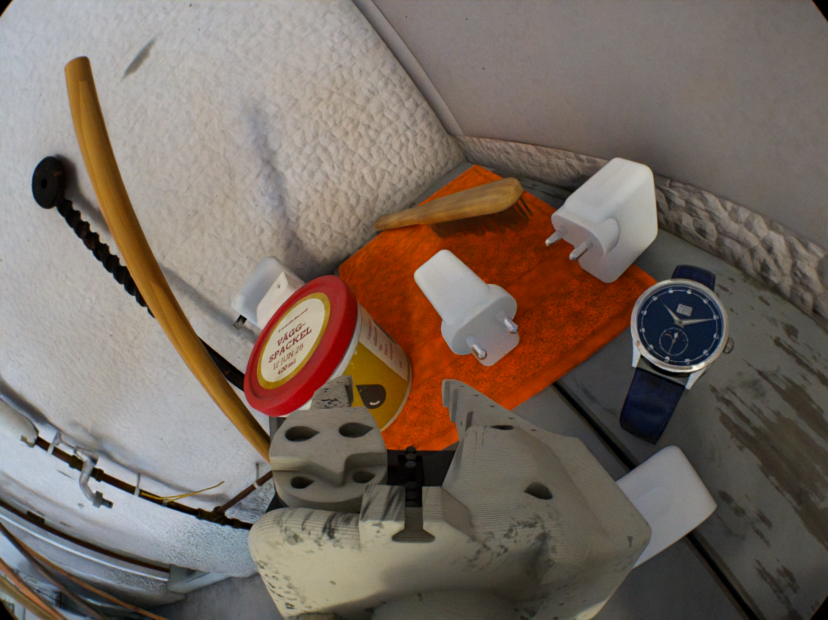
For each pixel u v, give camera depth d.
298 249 0.413
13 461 0.311
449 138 0.402
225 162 0.316
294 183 0.364
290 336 0.198
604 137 0.175
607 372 0.153
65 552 0.651
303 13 0.249
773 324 0.097
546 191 0.274
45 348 0.292
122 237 0.146
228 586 1.035
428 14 0.203
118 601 0.451
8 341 0.243
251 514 0.724
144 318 0.364
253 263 0.398
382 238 0.397
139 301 0.290
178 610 1.052
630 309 0.160
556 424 0.154
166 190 0.300
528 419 0.166
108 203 0.132
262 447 0.288
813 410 0.062
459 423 0.103
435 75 0.292
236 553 0.856
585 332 0.171
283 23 0.249
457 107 0.317
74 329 0.312
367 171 0.390
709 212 0.133
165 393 0.435
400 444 0.200
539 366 0.177
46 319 0.279
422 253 0.322
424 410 0.207
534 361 0.181
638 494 0.076
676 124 0.114
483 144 0.345
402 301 0.293
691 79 0.085
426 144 0.396
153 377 0.414
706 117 0.093
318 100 0.318
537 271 0.221
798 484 0.053
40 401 0.316
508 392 0.179
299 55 0.279
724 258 0.142
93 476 0.377
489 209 0.208
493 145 0.326
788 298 0.099
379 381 0.194
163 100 0.241
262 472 0.629
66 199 0.219
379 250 0.381
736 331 0.112
